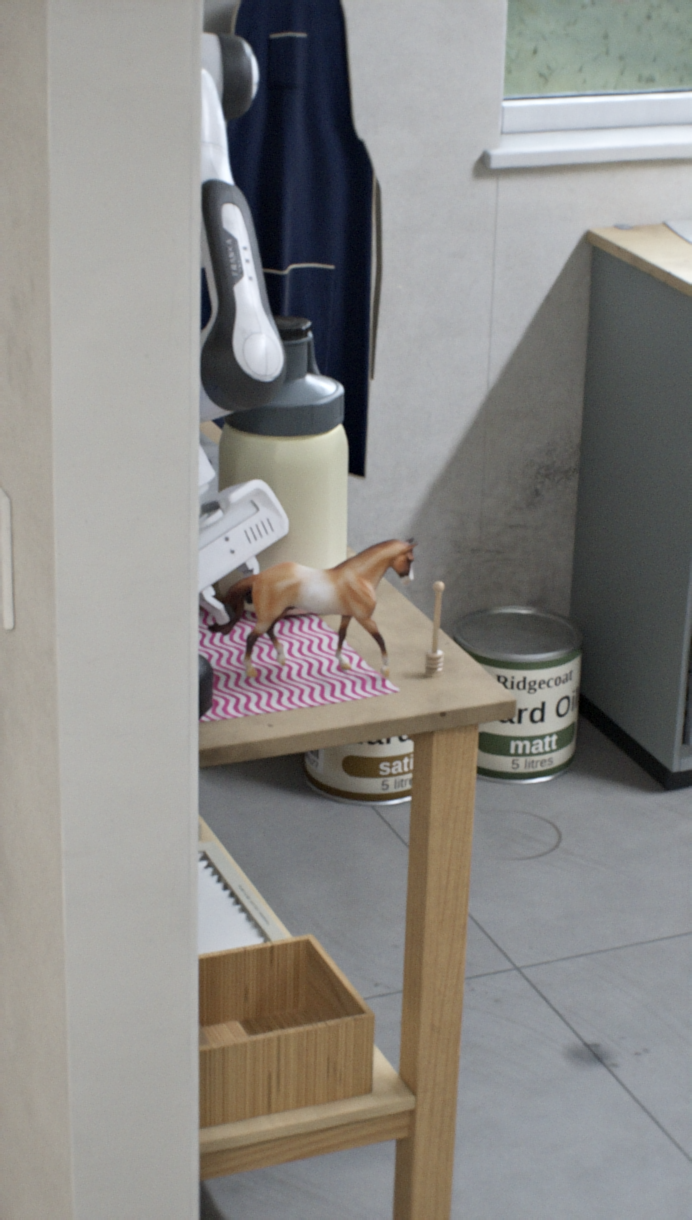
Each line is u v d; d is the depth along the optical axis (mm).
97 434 1841
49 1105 2152
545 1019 3520
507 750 4171
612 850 3988
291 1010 3070
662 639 4110
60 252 1775
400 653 2819
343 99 3825
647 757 4235
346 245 3933
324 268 3931
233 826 4032
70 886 1982
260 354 2638
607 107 4174
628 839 4024
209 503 2735
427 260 4048
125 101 1750
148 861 2002
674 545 4030
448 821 2781
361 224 3908
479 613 4269
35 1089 2194
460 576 4307
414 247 4030
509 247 4097
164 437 1863
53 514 1854
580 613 4378
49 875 2033
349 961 3655
